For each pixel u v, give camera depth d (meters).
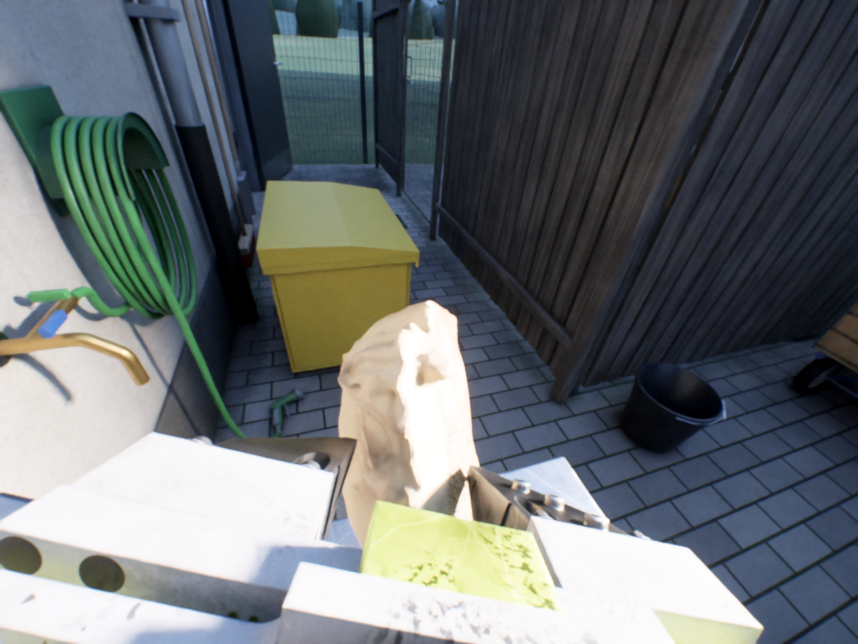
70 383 0.610
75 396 0.618
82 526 0.051
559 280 1.420
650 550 0.081
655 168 0.921
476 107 1.867
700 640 0.066
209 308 1.394
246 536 0.057
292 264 1.176
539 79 1.360
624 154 1.047
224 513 0.061
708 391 1.274
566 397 1.472
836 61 0.880
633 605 0.063
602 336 1.334
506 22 1.517
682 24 0.837
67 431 0.587
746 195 1.089
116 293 0.790
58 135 0.586
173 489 0.063
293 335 1.367
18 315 0.522
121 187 0.613
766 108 0.903
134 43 1.049
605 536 0.082
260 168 3.345
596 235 1.198
